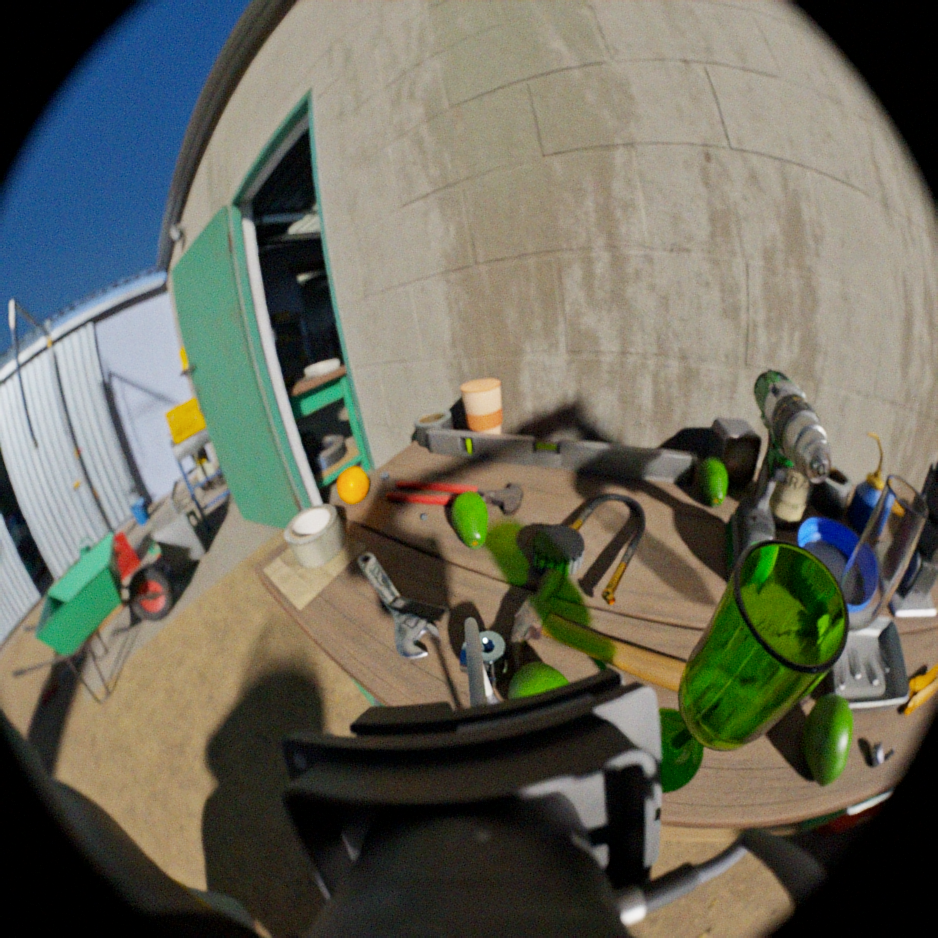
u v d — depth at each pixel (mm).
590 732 51
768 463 235
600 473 547
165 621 1227
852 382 240
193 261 1267
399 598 366
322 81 527
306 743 56
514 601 349
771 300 324
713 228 342
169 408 3233
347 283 867
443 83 433
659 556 350
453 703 250
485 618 335
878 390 185
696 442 529
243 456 1843
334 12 331
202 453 2962
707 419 498
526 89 375
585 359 604
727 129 215
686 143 285
